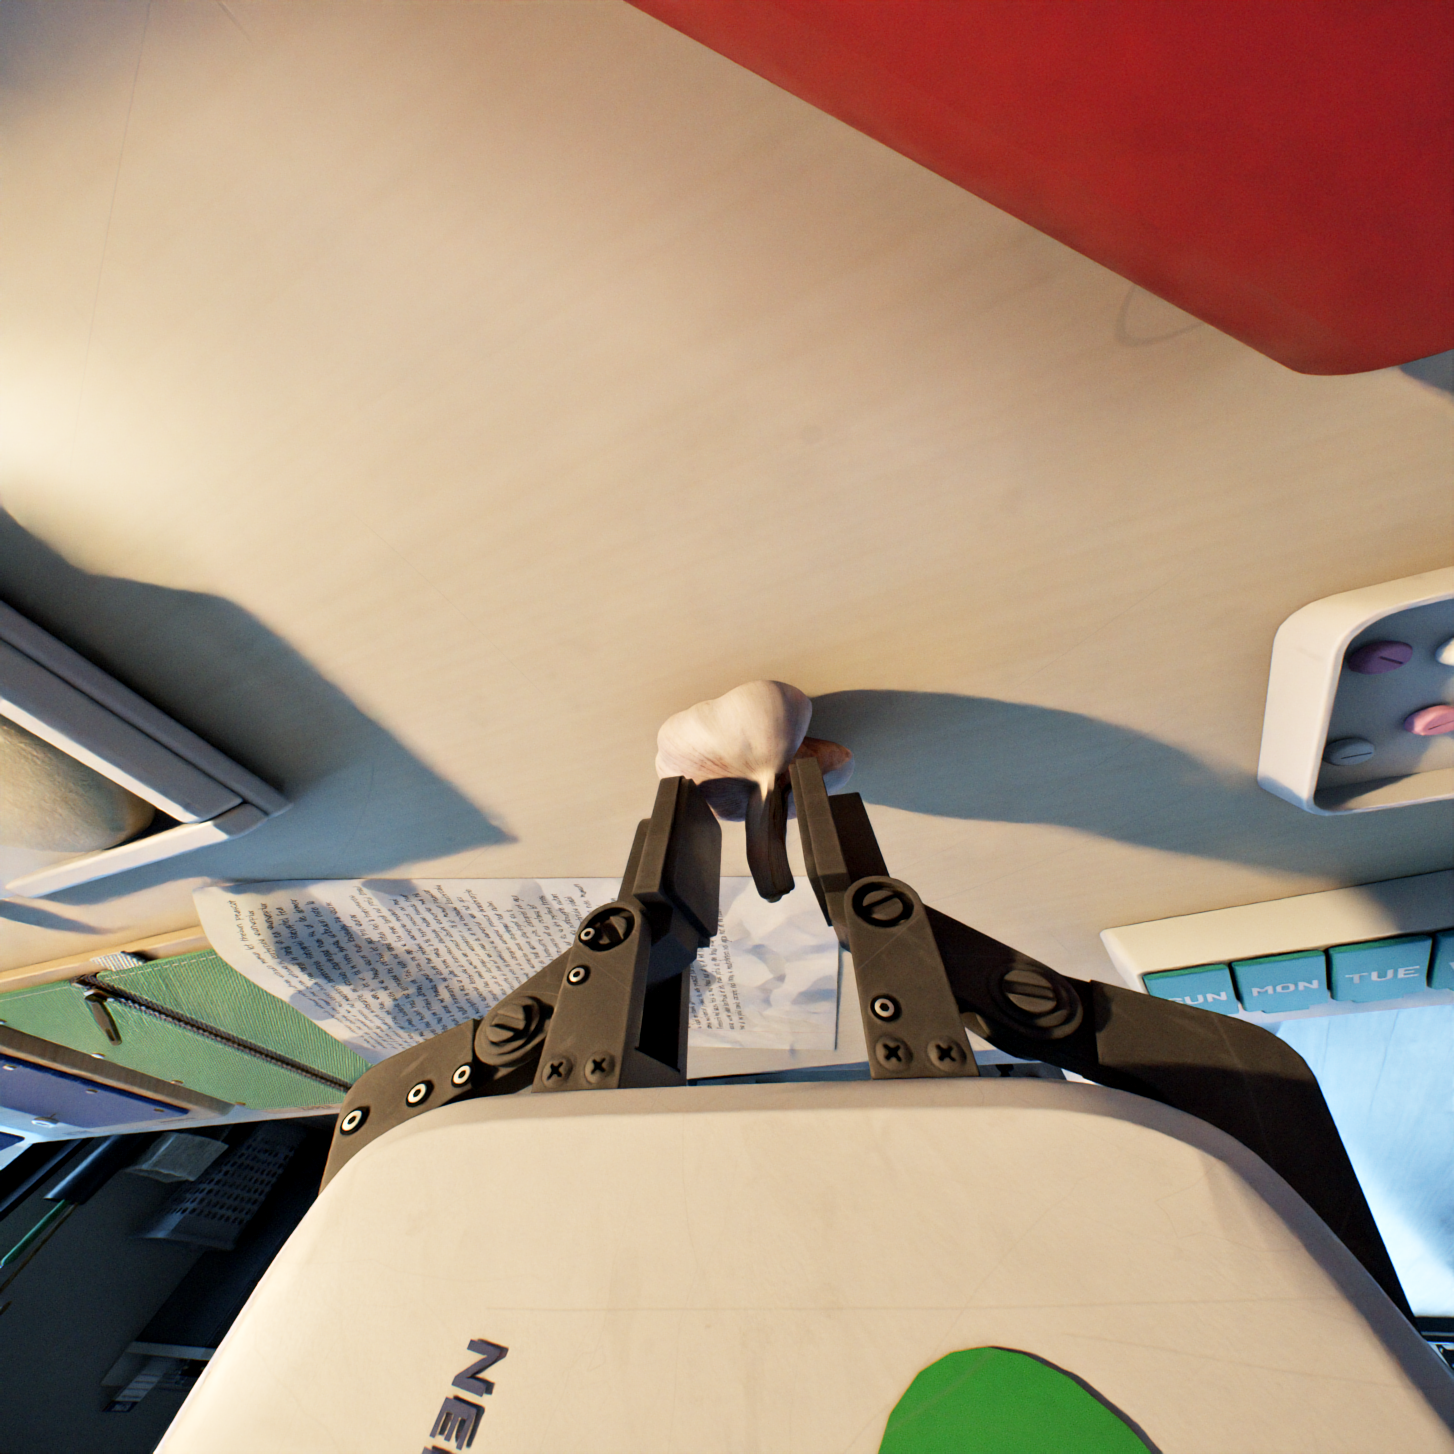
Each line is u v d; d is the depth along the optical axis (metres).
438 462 0.114
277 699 0.157
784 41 0.056
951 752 0.155
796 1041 0.284
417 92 0.081
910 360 0.098
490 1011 0.076
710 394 0.103
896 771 0.161
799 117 0.080
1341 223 0.053
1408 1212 2.718
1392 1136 2.089
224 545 0.128
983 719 0.147
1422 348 0.063
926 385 0.100
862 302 0.093
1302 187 0.051
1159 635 0.129
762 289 0.093
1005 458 0.107
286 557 0.129
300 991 0.242
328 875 0.213
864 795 0.168
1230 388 0.098
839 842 0.084
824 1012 0.261
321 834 0.197
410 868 0.207
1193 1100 0.051
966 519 0.115
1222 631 0.127
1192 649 0.130
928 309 0.093
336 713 0.159
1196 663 0.133
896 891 0.077
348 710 0.158
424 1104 0.067
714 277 0.092
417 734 0.163
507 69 0.079
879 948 0.067
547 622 0.136
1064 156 0.056
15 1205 2.240
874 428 0.105
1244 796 0.159
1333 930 0.171
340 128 0.084
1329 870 0.177
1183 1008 0.059
